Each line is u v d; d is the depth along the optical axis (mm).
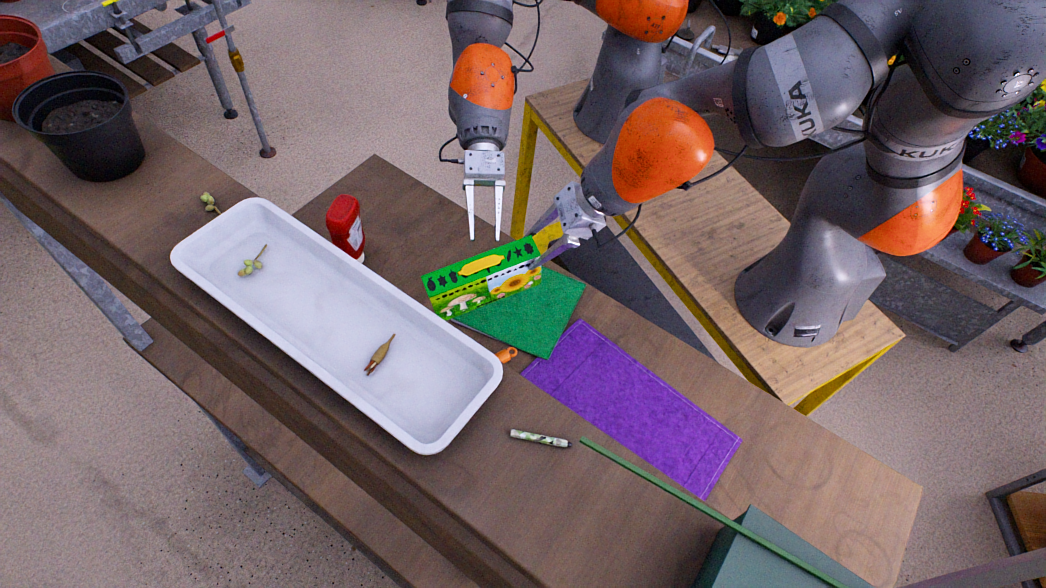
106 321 2078
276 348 499
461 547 528
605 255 2112
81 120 569
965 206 1799
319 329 510
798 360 1297
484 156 1143
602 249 2126
